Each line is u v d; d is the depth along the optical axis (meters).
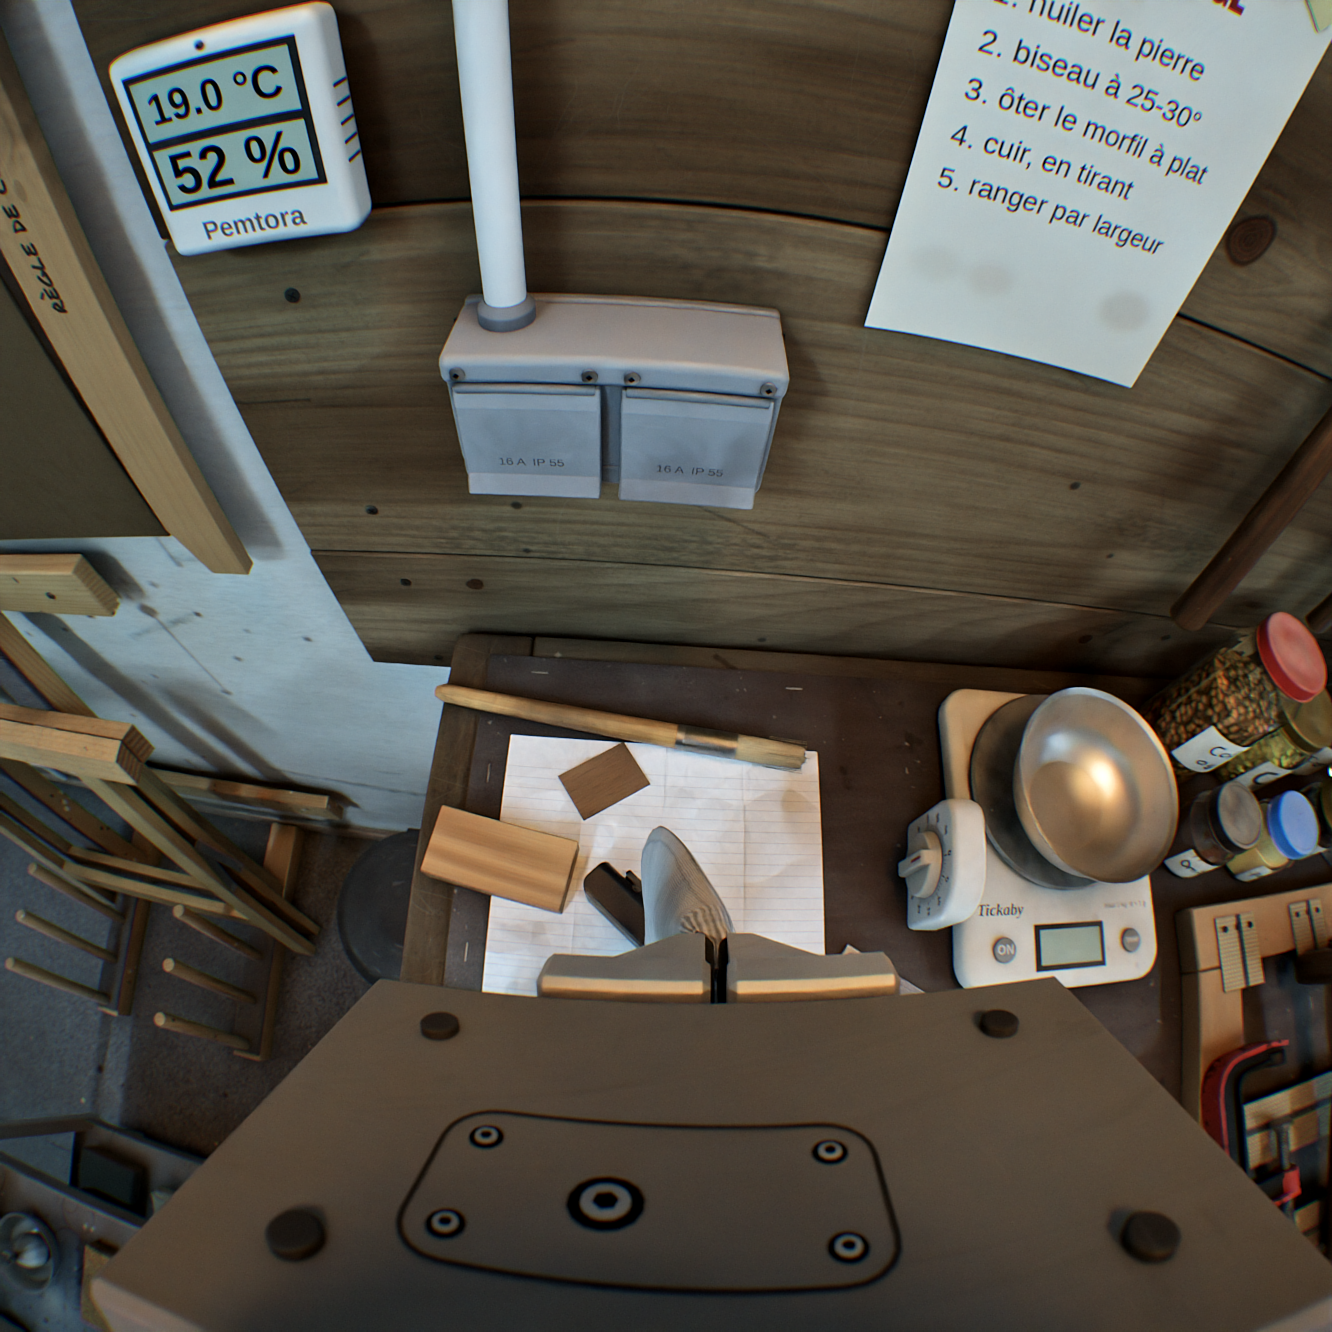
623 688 0.478
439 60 0.171
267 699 0.711
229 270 0.239
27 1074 0.909
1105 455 0.314
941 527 0.383
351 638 0.577
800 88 0.179
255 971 1.065
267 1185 0.053
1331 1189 0.249
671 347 0.243
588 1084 0.079
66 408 0.303
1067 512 0.358
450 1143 0.065
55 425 0.314
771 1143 0.066
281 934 1.024
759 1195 0.057
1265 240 0.184
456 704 0.459
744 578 0.440
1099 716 0.411
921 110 0.180
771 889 0.413
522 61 0.174
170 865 1.192
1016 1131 0.061
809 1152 0.064
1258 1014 0.358
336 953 1.148
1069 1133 0.058
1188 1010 0.357
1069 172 0.185
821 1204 0.055
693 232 0.236
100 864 1.006
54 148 0.181
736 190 0.218
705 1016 0.097
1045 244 0.215
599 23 0.162
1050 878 0.388
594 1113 0.073
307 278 0.249
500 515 0.396
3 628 0.496
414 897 0.401
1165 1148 0.051
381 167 0.207
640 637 0.512
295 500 0.383
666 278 0.256
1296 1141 0.285
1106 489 0.336
